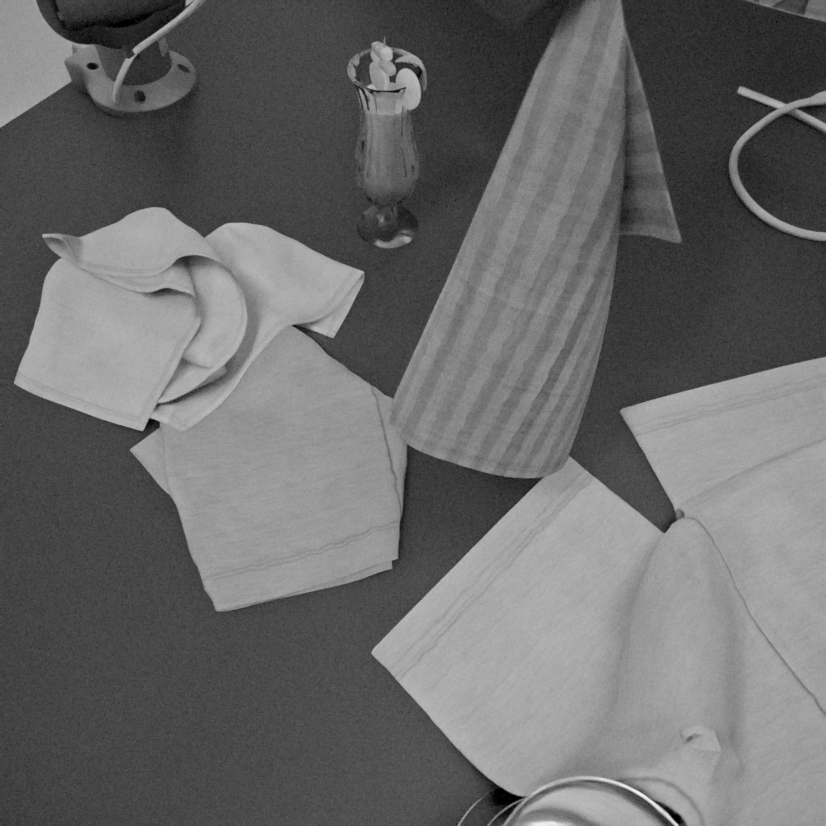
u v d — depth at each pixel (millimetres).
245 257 601
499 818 339
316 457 492
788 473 486
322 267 601
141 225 606
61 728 417
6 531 481
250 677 433
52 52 1352
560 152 281
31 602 456
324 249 624
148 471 505
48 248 618
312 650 442
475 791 403
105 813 395
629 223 338
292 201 655
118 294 584
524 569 467
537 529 482
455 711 421
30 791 401
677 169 686
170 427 506
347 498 483
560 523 485
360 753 412
